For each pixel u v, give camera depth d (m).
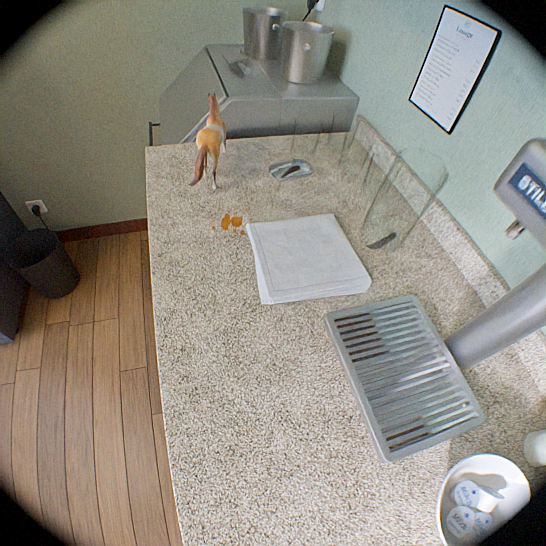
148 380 1.276
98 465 1.057
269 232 0.611
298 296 0.526
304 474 0.377
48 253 1.477
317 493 0.364
